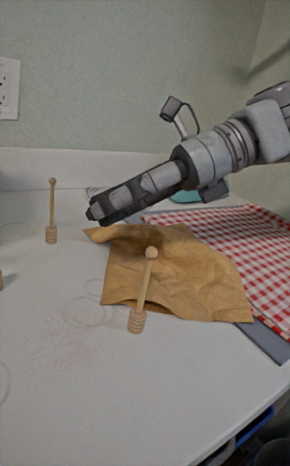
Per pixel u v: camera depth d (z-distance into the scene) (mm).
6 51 479
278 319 350
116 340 290
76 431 193
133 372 257
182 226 539
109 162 710
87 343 278
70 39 532
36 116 575
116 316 324
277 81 761
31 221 493
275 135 276
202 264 422
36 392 215
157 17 604
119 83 641
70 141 647
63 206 581
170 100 295
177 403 233
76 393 223
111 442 191
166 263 440
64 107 599
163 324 326
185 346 300
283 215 810
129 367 261
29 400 207
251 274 451
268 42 762
